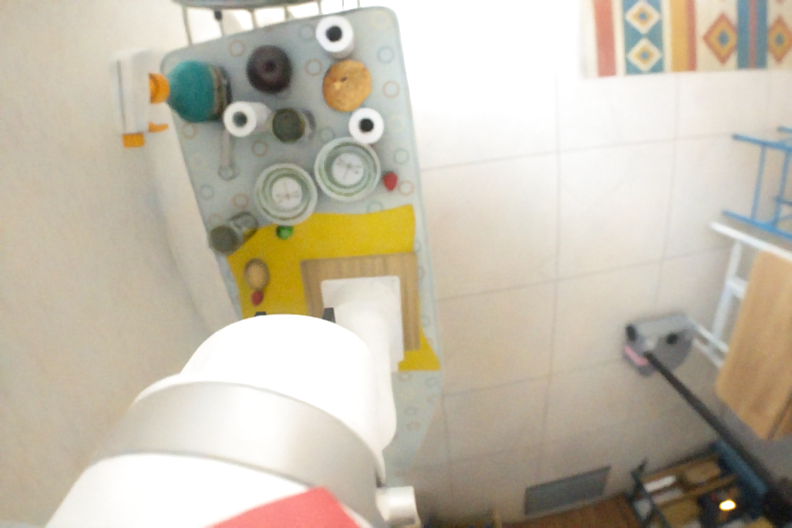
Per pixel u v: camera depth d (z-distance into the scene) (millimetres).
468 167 1396
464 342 1713
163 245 501
